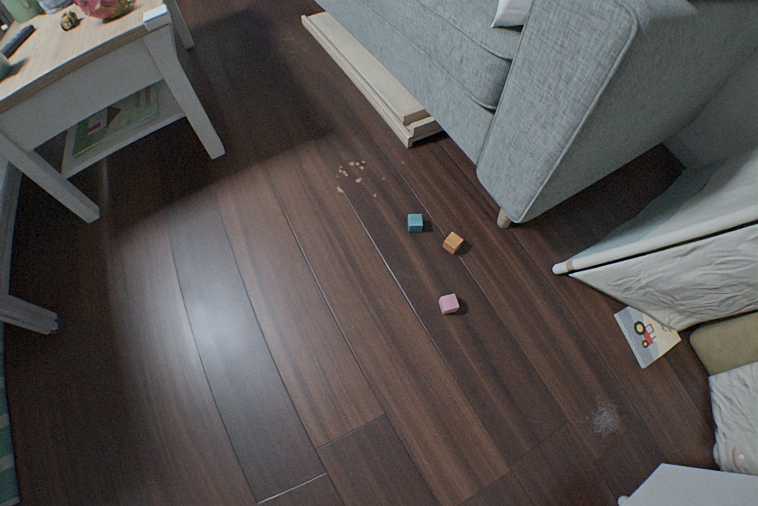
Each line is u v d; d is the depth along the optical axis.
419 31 0.635
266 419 0.609
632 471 0.542
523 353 0.676
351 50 1.125
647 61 0.327
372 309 0.722
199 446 0.573
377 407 0.627
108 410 0.589
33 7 0.616
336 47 1.137
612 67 0.325
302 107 1.021
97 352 0.649
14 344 0.636
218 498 0.527
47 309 0.690
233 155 0.928
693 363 0.643
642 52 0.303
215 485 0.539
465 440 0.595
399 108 0.970
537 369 0.658
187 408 0.608
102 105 0.613
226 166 0.909
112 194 0.869
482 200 0.857
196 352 0.666
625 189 0.888
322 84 1.077
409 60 0.773
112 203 0.853
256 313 0.713
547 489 0.541
